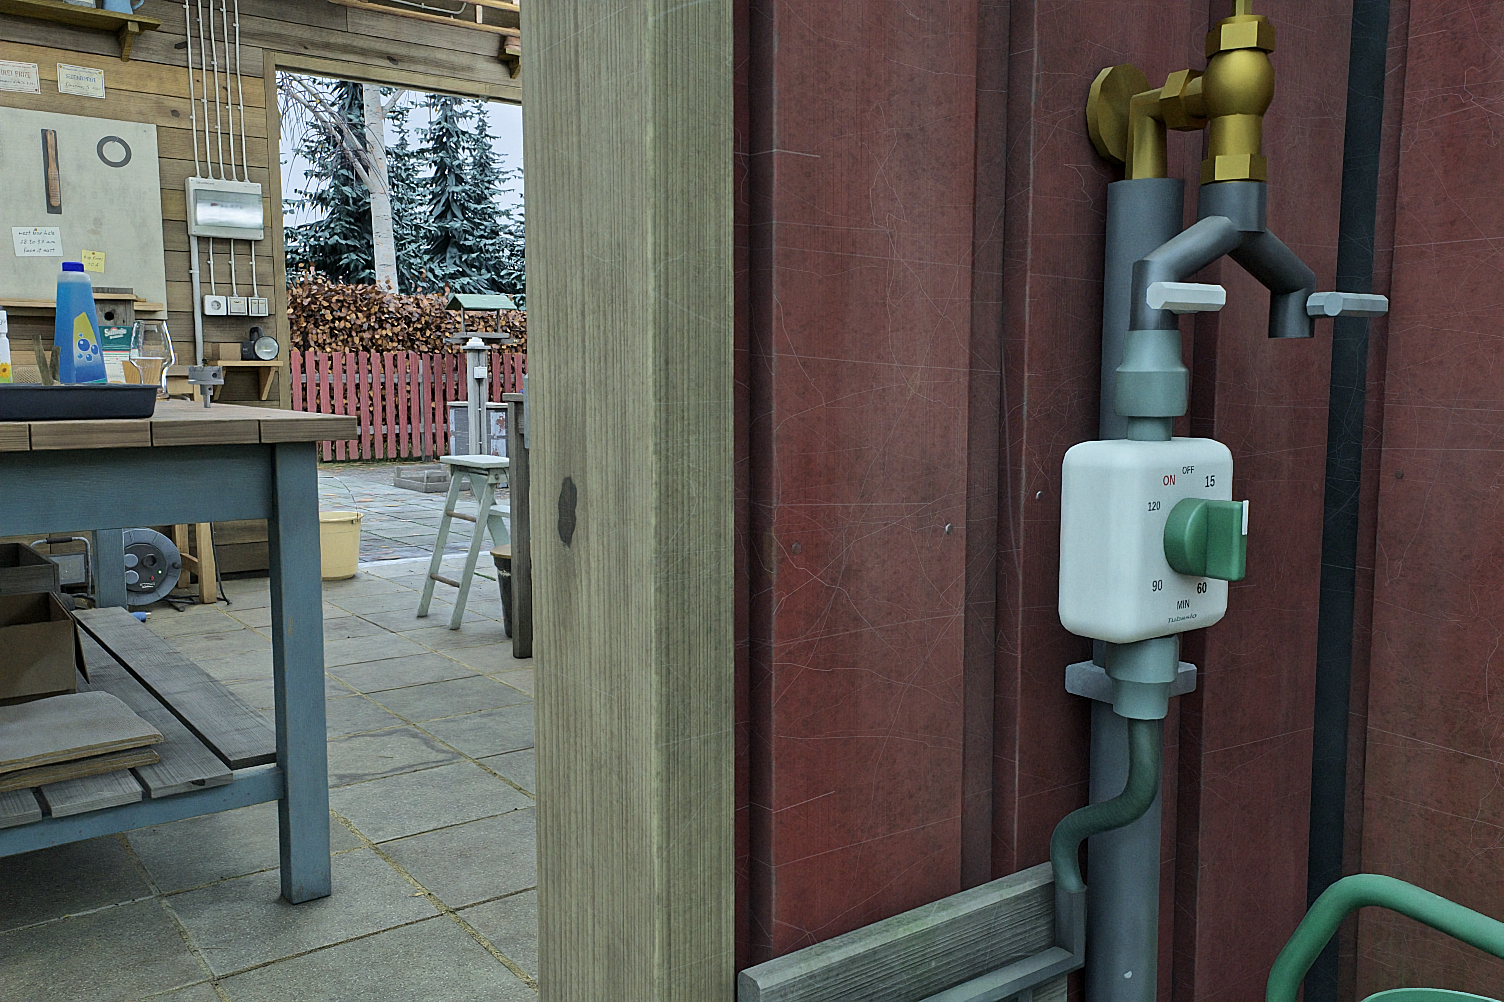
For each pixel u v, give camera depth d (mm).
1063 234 690
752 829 613
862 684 627
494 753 2845
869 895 643
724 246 554
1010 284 687
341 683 3486
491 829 2381
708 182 546
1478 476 821
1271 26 634
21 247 4610
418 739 2957
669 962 569
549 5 587
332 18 5221
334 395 10913
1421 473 849
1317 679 953
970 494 691
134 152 4803
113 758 1996
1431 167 833
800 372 586
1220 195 639
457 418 9524
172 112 4892
